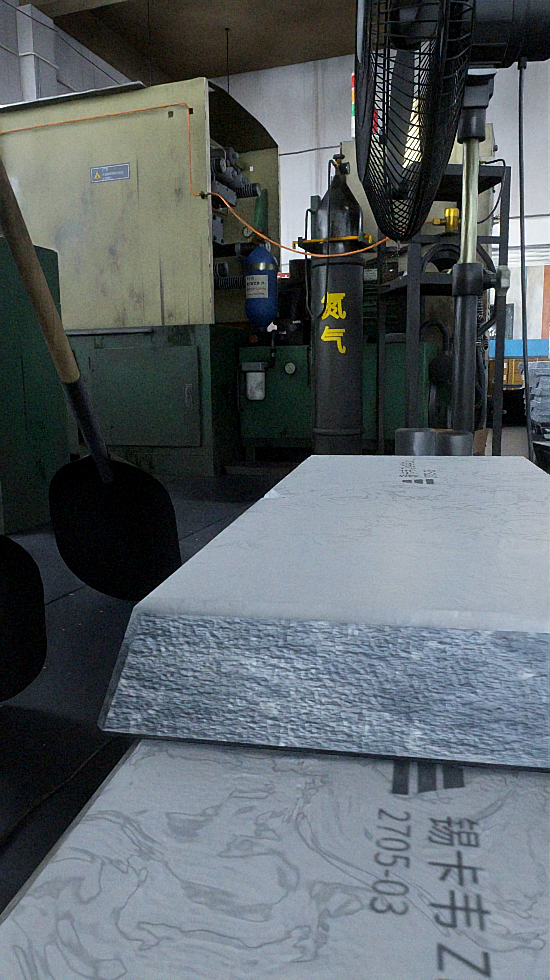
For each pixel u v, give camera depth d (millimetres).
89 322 3550
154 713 237
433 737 220
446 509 395
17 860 706
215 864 179
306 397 3498
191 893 169
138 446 3521
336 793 209
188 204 3275
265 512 394
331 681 228
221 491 2942
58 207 3507
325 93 12989
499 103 12048
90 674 1147
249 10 11140
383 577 265
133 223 3384
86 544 1463
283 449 4125
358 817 197
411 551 303
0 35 9438
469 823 193
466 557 292
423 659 223
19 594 1019
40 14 9802
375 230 3753
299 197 13450
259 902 166
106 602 1513
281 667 231
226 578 267
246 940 155
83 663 1192
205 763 226
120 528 1446
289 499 434
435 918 160
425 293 3198
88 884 173
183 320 3375
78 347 3548
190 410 3379
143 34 11869
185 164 3249
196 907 165
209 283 3301
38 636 1013
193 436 3396
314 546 315
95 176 3412
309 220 13455
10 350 2164
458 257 2942
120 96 3305
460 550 304
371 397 3389
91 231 3466
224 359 3472
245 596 245
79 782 841
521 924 158
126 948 153
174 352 3360
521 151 1104
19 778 851
